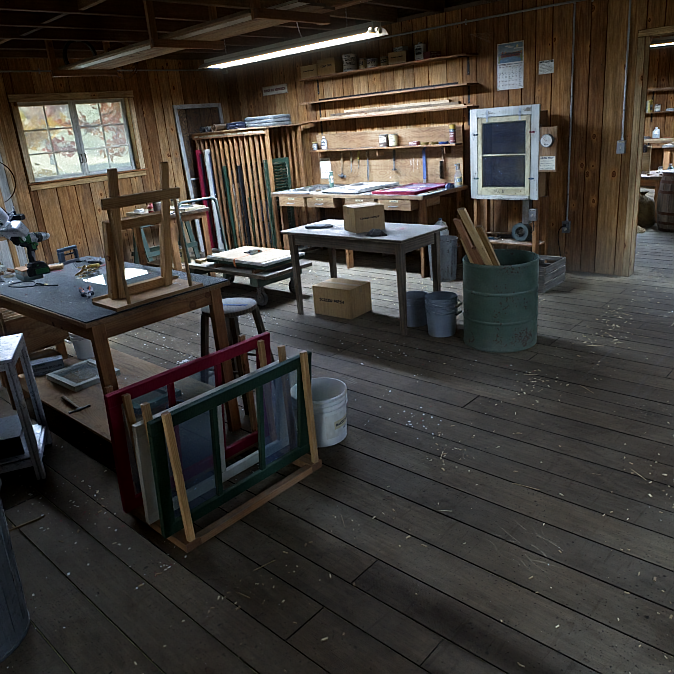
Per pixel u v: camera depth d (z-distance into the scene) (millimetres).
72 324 2814
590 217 5778
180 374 2650
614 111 5349
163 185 2796
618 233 5646
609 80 5298
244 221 8047
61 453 3312
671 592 2021
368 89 7060
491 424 3231
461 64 6189
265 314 5501
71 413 3274
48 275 3640
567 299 5188
